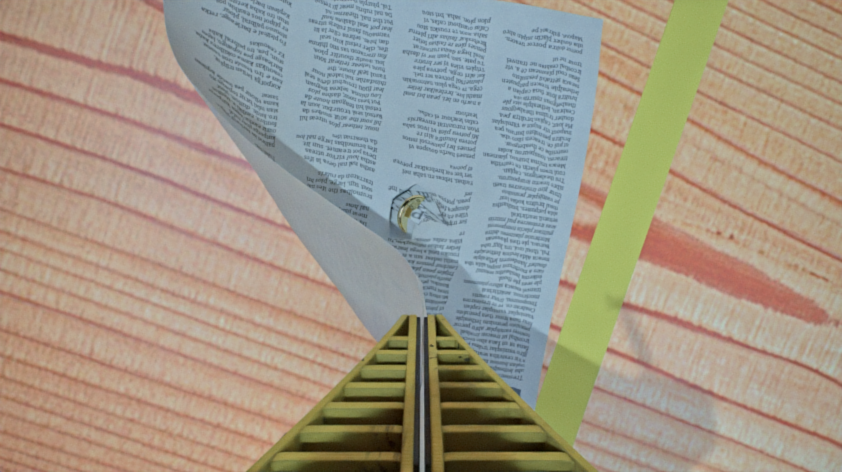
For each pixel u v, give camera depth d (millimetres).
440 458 95
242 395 298
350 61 283
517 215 291
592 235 306
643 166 304
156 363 293
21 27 275
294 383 300
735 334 317
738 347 317
